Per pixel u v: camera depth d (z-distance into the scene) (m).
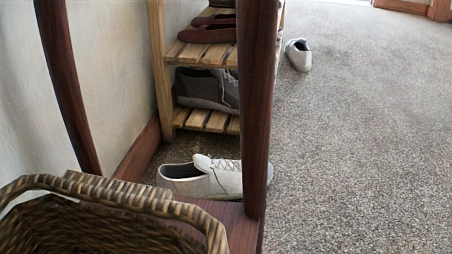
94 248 0.323
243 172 0.417
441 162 0.862
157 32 0.746
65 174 0.304
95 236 0.315
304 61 1.329
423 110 1.114
